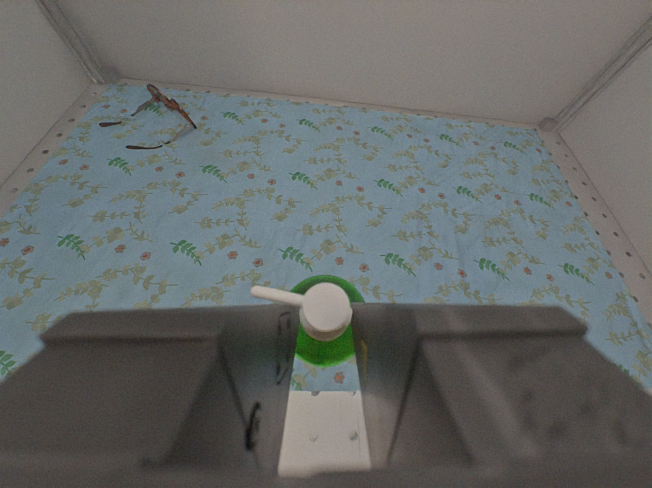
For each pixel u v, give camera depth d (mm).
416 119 636
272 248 414
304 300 97
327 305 96
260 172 492
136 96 564
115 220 408
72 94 529
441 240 460
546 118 664
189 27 503
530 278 441
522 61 550
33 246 372
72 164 453
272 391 63
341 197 483
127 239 394
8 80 414
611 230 523
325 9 477
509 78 583
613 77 548
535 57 542
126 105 546
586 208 547
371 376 68
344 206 473
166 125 528
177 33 512
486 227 487
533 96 620
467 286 419
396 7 472
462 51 536
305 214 455
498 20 486
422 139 599
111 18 488
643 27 481
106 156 471
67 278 355
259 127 556
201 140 517
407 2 465
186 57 553
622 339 403
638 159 505
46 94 477
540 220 512
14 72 422
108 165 461
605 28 490
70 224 396
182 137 516
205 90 603
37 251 369
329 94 626
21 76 433
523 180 568
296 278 393
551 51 531
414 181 526
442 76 583
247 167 495
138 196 435
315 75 586
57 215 401
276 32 511
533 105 641
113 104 543
